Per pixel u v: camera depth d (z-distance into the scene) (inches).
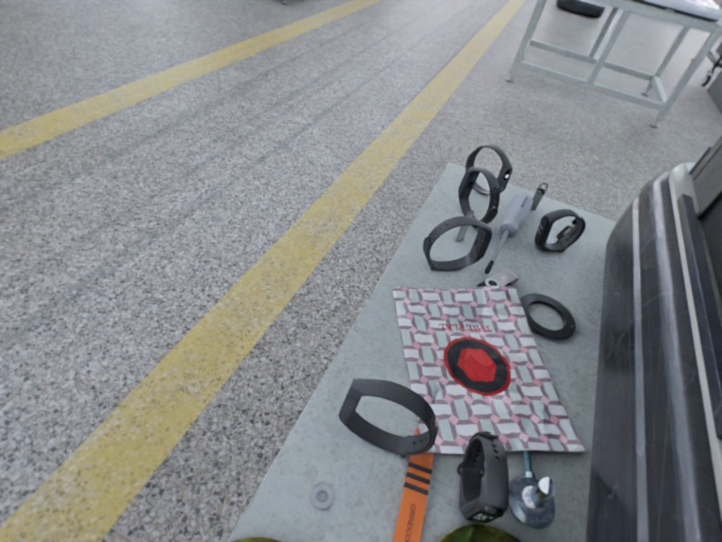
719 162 16.83
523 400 15.93
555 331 18.54
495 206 22.07
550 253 22.94
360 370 15.75
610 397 13.44
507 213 23.48
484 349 17.38
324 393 14.85
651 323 13.14
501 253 22.22
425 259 20.87
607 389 13.90
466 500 12.83
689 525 8.40
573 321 19.17
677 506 8.80
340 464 13.22
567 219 25.70
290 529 11.75
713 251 14.34
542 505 12.29
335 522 12.06
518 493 12.52
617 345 14.68
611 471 11.46
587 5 203.06
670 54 121.60
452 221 18.83
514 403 15.76
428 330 17.61
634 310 14.63
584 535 12.92
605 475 11.66
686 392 10.60
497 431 14.75
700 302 12.11
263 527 11.68
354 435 13.95
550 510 12.32
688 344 11.71
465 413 15.14
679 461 9.43
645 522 9.40
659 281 14.22
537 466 14.23
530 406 15.77
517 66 114.34
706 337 11.12
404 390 12.19
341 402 14.71
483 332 18.03
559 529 12.92
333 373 15.48
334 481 12.83
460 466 13.42
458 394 15.66
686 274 13.64
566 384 16.86
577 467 14.44
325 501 12.40
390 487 12.98
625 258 17.75
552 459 14.50
